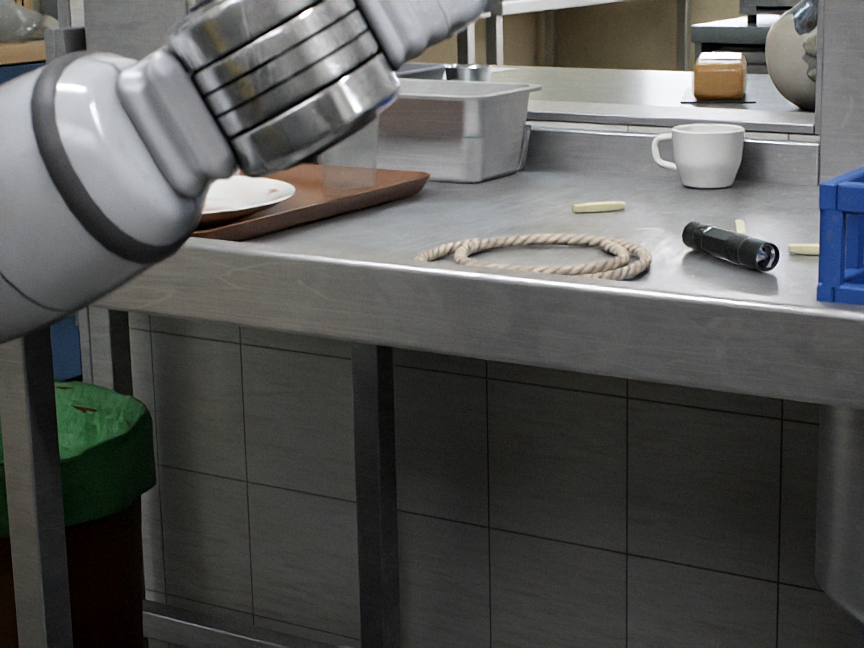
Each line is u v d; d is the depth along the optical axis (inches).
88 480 75.14
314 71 34.06
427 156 79.68
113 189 34.63
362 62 34.97
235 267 59.92
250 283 59.71
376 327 57.30
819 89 77.23
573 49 277.58
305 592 98.82
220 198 73.73
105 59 35.91
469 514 91.80
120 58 36.27
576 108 85.56
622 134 81.13
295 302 58.86
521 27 273.18
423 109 78.97
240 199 73.14
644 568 86.89
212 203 72.51
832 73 75.31
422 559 94.01
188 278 61.13
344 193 76.59
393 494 91.29
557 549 89.36
